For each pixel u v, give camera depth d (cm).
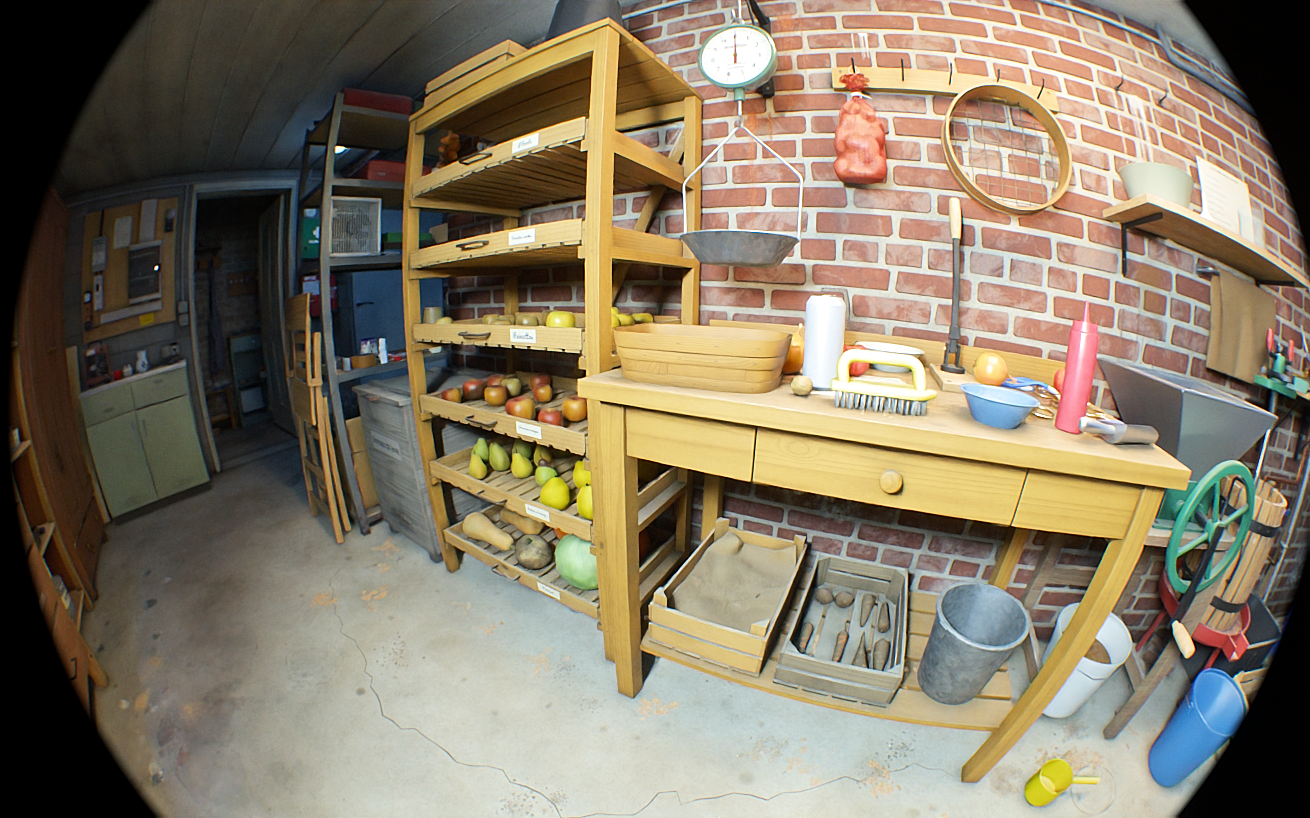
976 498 50.3
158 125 62.2
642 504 118.6
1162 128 41.0
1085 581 77.0
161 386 125.2
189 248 144.3
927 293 95.8
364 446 162.6
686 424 70.3
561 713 89.4
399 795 54.5
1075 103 57.2
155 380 121.9
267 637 85.7
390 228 282.8
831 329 64.7
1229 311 37.8
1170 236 49.2
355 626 105.0
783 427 58.6
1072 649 42.7
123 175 69.9
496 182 104.9
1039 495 45.4
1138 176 44.7
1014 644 55.8
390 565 140.7
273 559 124.9
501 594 134.8
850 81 82.1
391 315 301.8
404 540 159.0
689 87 99.4
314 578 121.9
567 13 76.1
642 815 61.9
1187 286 51.4
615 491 79.6
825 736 80.5
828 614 101.2
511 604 130.3
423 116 98.0
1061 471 40.3
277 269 229.3
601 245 80.1
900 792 59.3
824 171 100.2
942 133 77.5
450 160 153.8
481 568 148.0
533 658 107.7
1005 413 47.2
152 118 54.2
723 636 83.8
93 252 67.4
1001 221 80.9
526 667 103.9
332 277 251.3
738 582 110.9
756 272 116.6
